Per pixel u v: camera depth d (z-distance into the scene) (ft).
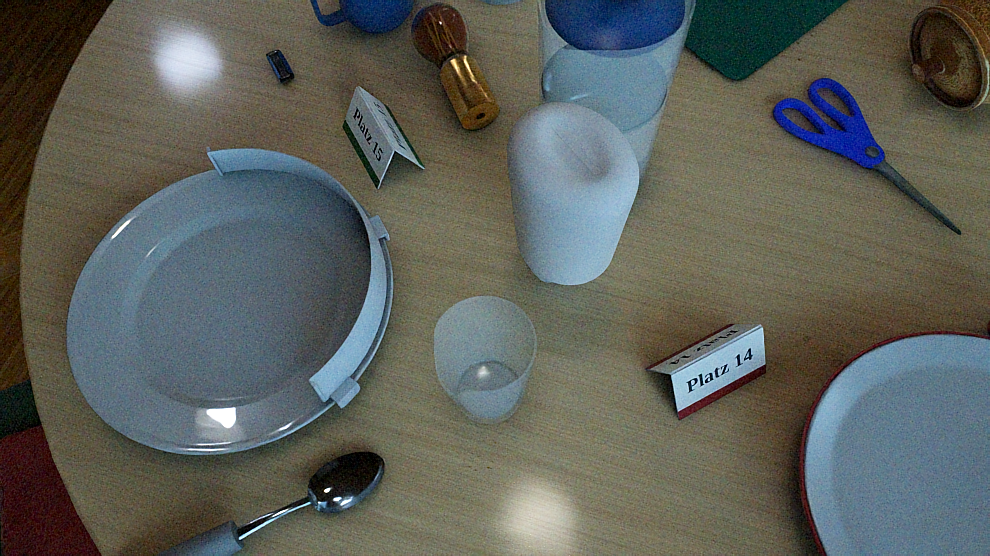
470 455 2.065
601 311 2.249
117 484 2.056
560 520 1.982
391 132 2.436
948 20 2.349
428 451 2.073
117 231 2.320
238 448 1.999
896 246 2.322
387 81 2.673
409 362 2.192
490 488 2.024
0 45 6.024
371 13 2.650
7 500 2.737
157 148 2.564
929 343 2.029
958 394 1.992
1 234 5.232
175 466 2.074
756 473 2.024
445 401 2.136
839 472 1.908
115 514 2.020
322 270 2.300
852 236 2.342
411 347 2.213
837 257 2.310
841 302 2.243
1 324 4.923
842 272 2.287
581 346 2.201
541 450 2.066
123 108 2.646
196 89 2.677
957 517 1.855
